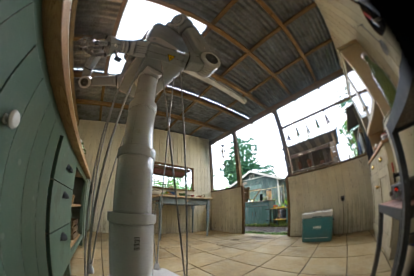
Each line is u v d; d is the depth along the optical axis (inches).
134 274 14.86
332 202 49.65
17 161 7.91
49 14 4.07
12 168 7.21
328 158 88.20
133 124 20.75
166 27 19.77
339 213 43.99
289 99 79.77
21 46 3.69
